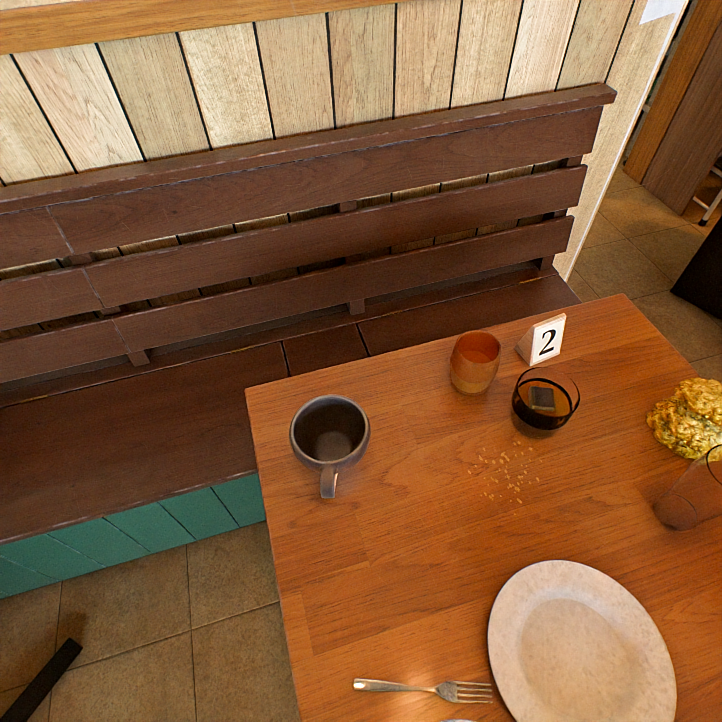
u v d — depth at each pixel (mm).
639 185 2338
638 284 1902
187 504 1069
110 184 818
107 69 743
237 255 1004
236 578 1255
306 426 646
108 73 748
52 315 976
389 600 545
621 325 796
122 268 953
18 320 963
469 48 878
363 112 912
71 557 1104
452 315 1230
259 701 1087
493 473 638
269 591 1232
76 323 1017
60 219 860
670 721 454
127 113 798
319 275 1095
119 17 684
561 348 769
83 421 1061
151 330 1066
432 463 650
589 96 961
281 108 863
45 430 1049
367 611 538
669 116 2090
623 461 643
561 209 1167
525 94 981
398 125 907
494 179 1127
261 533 1327
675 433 627
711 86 1885
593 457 648
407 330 1202
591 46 943
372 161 952
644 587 545
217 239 974
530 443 664
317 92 859
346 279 1124
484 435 674
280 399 723
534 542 580
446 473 640
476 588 550
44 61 712
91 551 1111
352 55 829
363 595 549
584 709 473
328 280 1111
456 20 834
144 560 1291
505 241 1183
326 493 562
